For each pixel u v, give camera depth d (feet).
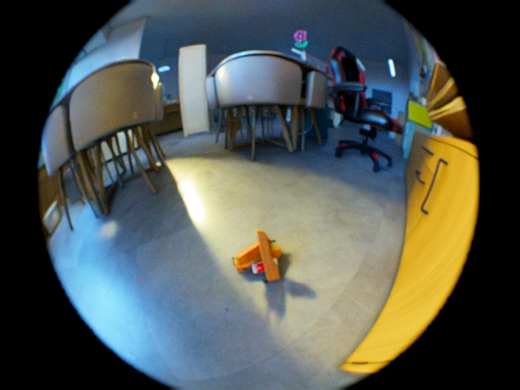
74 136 0.529
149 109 1.723
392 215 1.350
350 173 2.559
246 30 8.883
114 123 1.086
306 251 1.155
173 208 1.737
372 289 0.650
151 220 1.489
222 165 3.046
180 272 0.942
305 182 2.281
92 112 0.676
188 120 6.551
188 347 0.358
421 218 0.681
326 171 2.649
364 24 3.167
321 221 1.479
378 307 0.474
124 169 3.146
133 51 3.346
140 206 1.735
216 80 2.833
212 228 1.449
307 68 2.667
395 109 10.549
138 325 0.341
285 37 10.403
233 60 2.102
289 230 1.405
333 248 1.137
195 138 6.633
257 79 2.248
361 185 2.121
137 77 1.105
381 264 0.824
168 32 5.549
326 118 5.330
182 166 3.149
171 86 13.914
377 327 0.282
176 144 5.825
